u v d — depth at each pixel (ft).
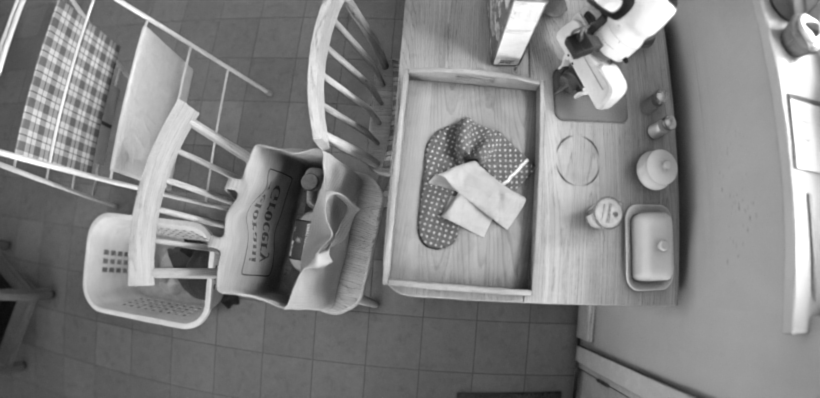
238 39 6.047
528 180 3.089
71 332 5.406
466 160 3.129
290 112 5.825
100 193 5.738
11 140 5.966
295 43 5.997
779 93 1.942
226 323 5.387
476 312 5.323
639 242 2.877
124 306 4.817
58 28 3.289
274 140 5.767
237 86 5.920
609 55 2.641
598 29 2.628
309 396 5.206
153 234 2.952
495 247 3.021
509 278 2.982
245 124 5.821
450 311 5.335
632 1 2.301
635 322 3.834
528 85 3.120
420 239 3.049
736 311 2.395
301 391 5.219
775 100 1.979
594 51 2.805
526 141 3.137
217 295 5.049
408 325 5.323
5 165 2.829
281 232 3.893
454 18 3.352
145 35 3.823
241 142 5.780
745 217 2.411
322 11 2.965
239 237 3.174
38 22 6.348
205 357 5.317
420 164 3.136
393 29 5.981
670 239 2.817
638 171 2.983
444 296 3.008
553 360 5.186
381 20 6.012
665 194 3.067
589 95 2.932
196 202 4.613
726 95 2.651
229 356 5.314
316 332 5.340
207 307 4.588
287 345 5.322
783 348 1.894
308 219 3.712
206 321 5.397
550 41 3.295
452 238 3.014
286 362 5.286
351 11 3.388
